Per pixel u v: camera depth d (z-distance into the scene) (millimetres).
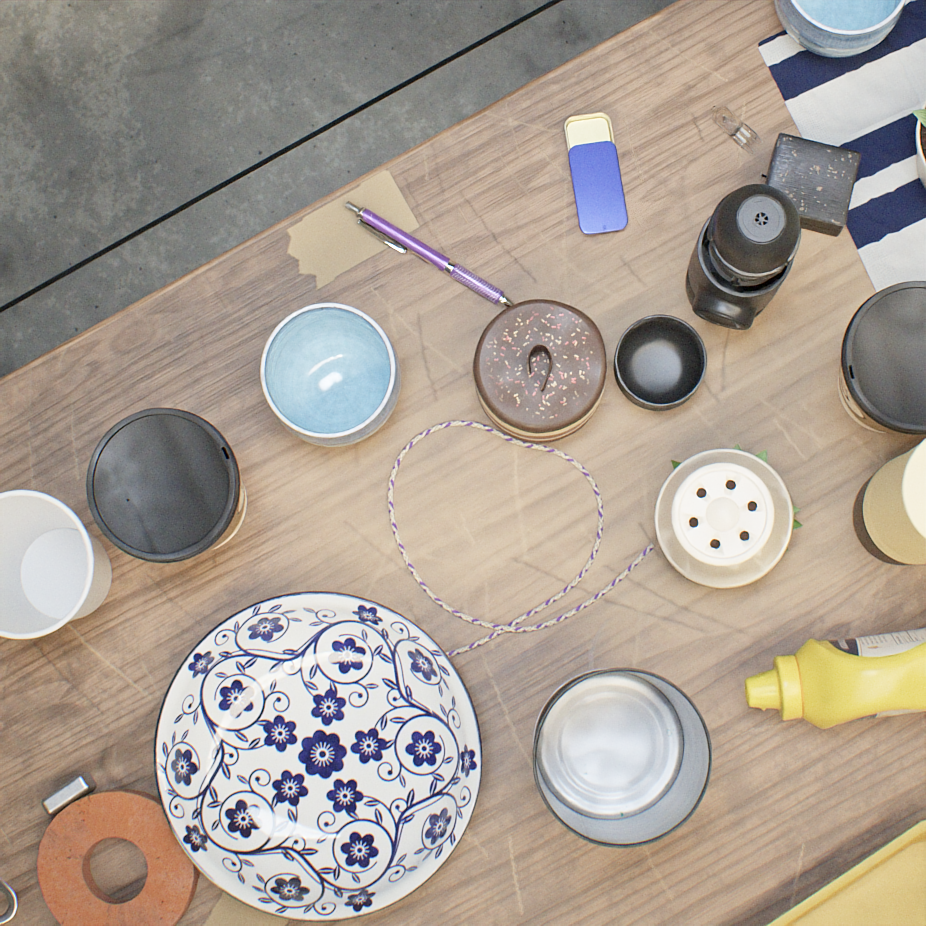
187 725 1369
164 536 1282
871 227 1466
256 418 1439
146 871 1378
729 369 1447
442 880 1379
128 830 1359
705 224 1327
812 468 1434
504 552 1422
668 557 1376
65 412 1439
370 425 1361
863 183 1472
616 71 1488
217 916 1372
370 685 1392
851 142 1478
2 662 1405
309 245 1462
